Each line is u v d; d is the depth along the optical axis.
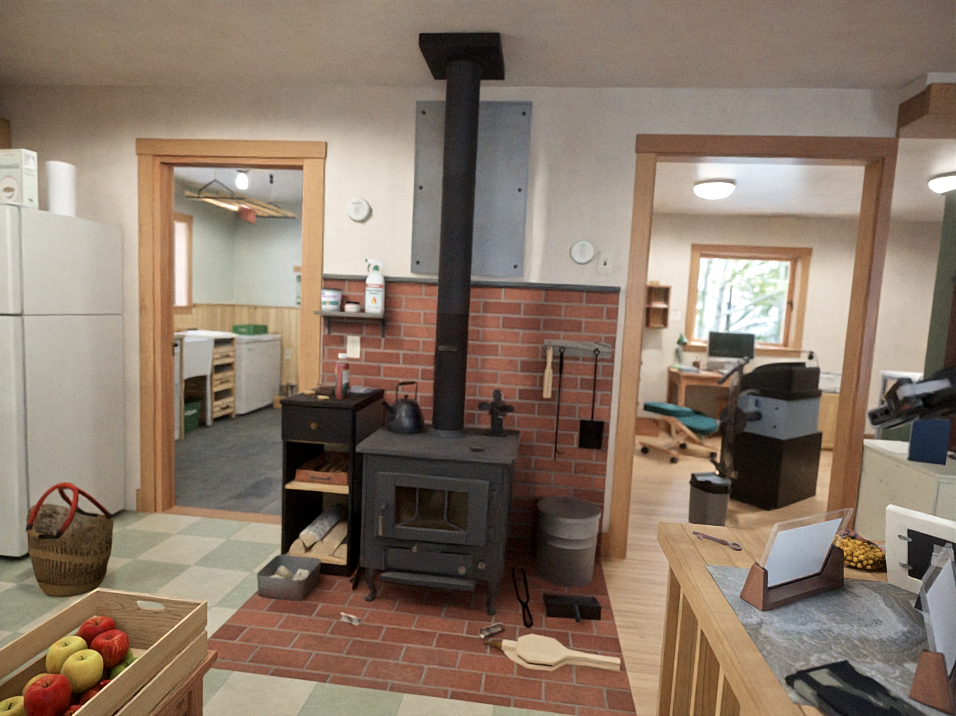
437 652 2.068
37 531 2.429
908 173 3.995
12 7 2.239
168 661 1.223
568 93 2.764
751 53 2.317
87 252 2.825
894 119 2.604
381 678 1.910
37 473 2.615
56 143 3.108
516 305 2.859
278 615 2.257
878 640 0.698
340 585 2.519
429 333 2.925
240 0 2.100
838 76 2.491
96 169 3.094
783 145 2.652
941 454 2.395
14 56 2.720
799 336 5.975
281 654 2.012
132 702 1.116
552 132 2.790
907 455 2.466
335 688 1.849
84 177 3.106
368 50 2.465
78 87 3.063
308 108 2.924
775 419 3.821
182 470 4.040
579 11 2.059
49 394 2.654
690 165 4.070
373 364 2.979
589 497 2.903
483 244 2.852
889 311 5.864
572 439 2.886
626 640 2.204
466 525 2.278
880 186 2.626
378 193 2.920
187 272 5.781
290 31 2.324
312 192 2.944
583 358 2.843
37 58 2.730
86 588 2.339
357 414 2.529
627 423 2.858
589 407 2.861
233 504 3.428
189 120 3.006
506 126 2.787
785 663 0.641
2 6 2.235
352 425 2.511
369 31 2.291
